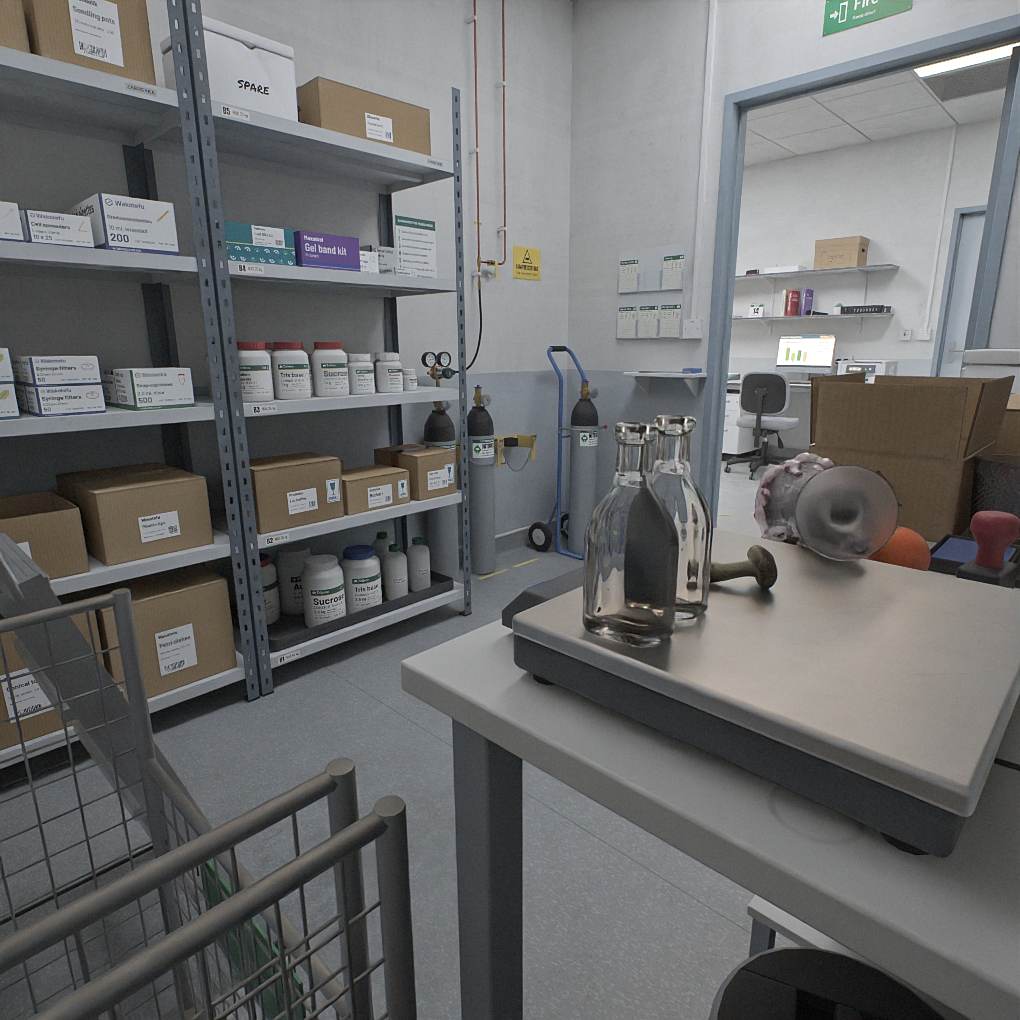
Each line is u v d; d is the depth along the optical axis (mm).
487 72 2862
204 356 2205
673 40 2857
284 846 1449
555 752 392
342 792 477
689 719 369
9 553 979
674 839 341
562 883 1346
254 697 2044
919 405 760
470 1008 554
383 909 453
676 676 367
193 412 1772
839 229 5665
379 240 2614
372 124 2096
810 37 2491
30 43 1479
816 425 848
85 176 1885
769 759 338
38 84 1570
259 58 1832
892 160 5308
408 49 2566
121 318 2010
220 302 1773
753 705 337
